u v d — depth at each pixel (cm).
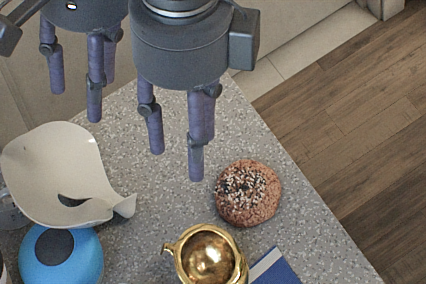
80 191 103.4
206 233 96.9
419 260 195.7
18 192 95.8
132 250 101.1
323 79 222.0
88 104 85.9
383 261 196.7
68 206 105.0
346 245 98.0
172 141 107.4
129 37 197.1
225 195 101.3
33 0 76.7
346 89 219.7
